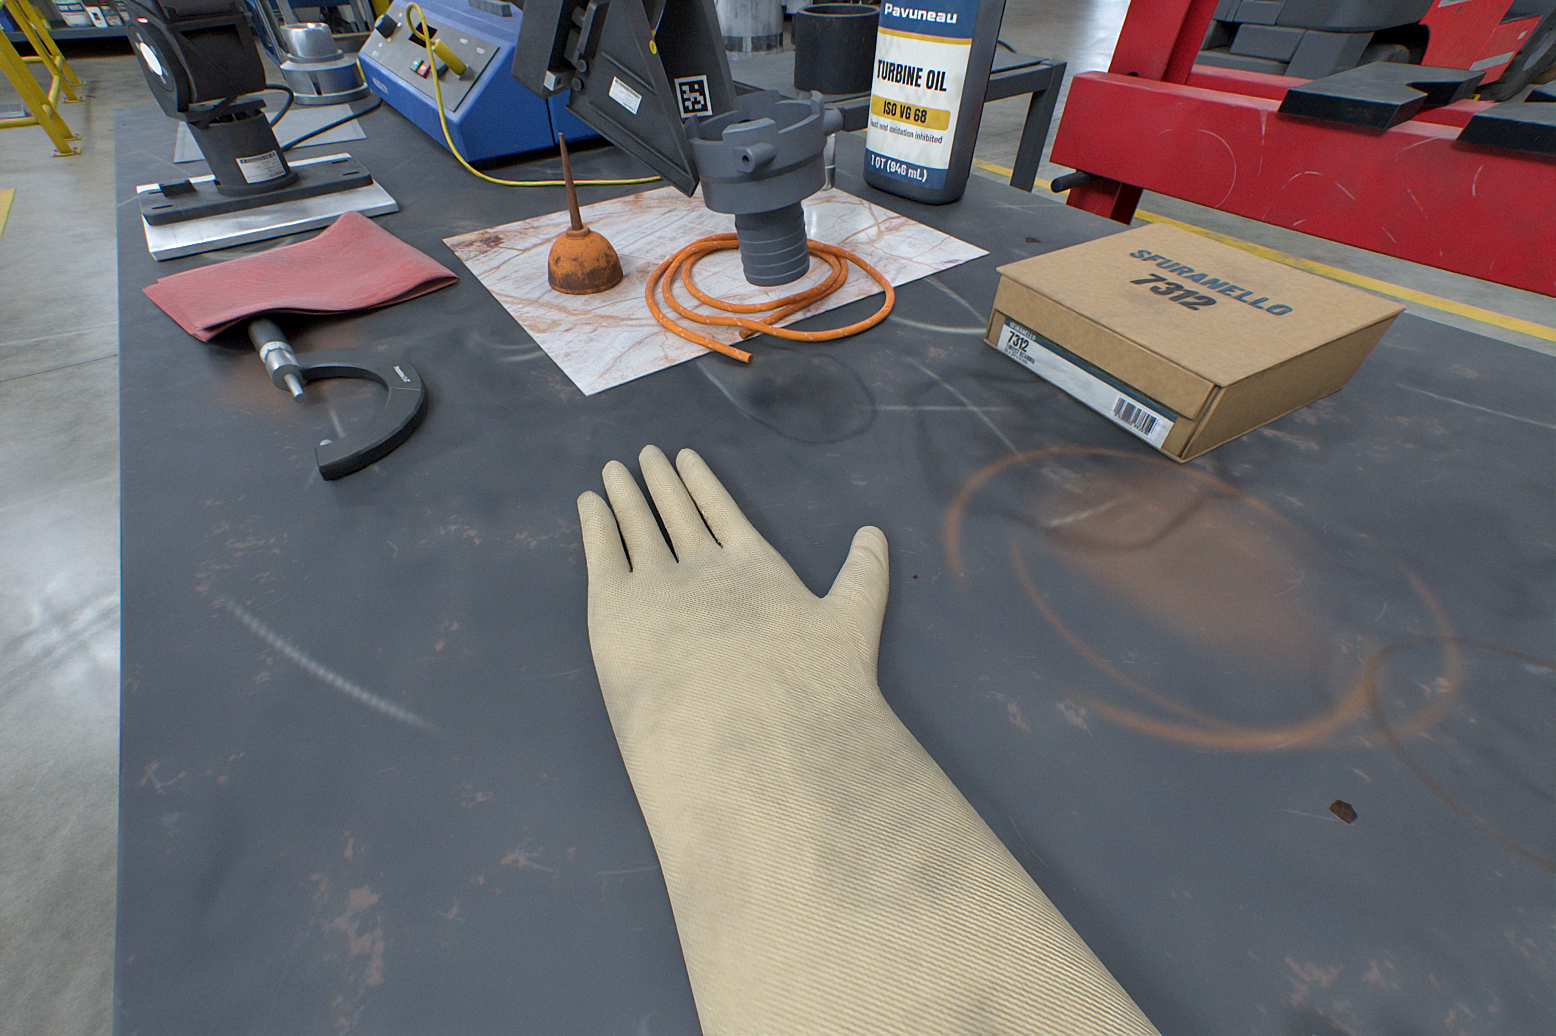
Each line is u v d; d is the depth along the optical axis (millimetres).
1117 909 198
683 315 461
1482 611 276
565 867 208
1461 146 711
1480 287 2382
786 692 215
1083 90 984
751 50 5092
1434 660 259
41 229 2969
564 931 195
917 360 424
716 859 179
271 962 191
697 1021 180
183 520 325
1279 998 183
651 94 333
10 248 2814
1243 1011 180
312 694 254
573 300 487
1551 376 399
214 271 519
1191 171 912
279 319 476
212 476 350
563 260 482
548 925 197
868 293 489
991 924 164
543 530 317
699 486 311
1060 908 198
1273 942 192
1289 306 361
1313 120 793
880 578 268
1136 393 353
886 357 427
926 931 161
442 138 738
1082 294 375
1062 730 239
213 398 403
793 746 199
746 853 178
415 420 375
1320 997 183
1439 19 3188
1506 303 2292
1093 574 293
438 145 792
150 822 220
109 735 1197
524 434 372
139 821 221
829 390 400
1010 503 326
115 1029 182
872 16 980
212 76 543
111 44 6287
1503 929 195
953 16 523
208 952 193
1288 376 341
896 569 296
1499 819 216
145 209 583
